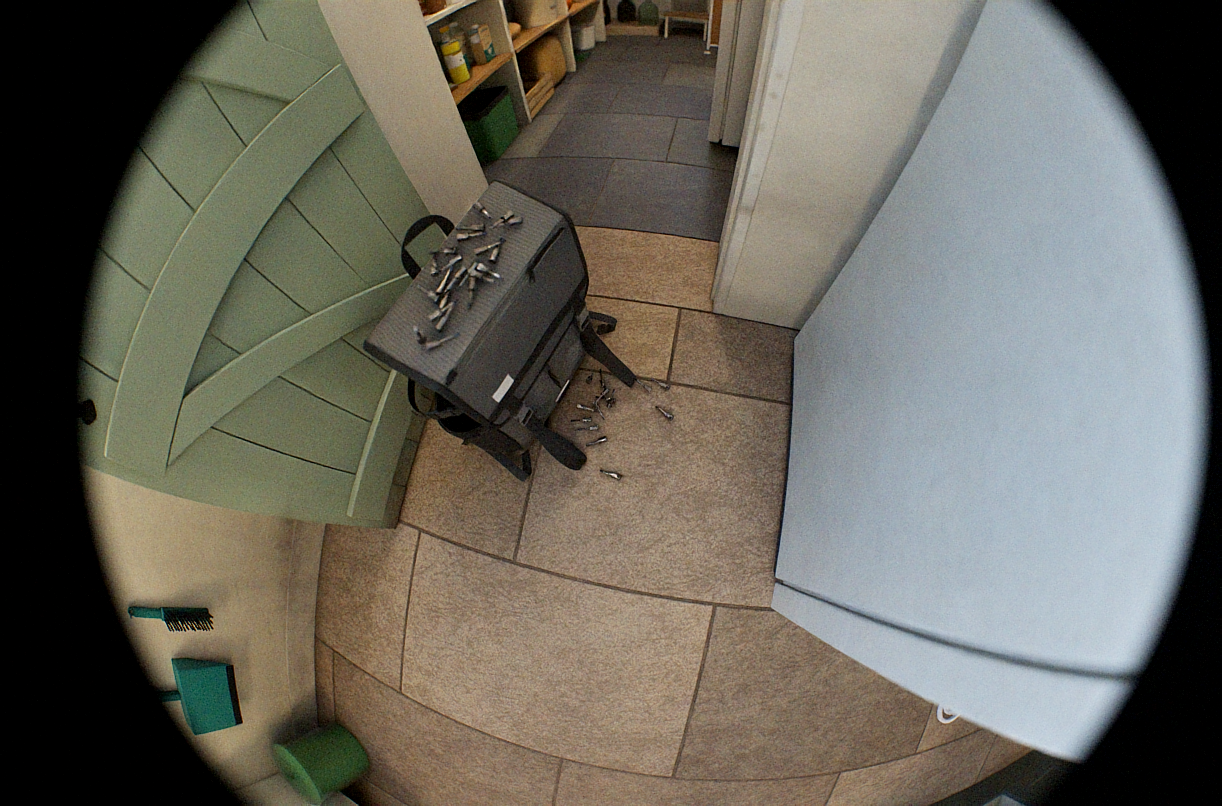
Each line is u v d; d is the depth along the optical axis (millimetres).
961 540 255
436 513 895
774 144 520
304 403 523
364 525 734
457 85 951
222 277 271
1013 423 215
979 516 239
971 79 195
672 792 616
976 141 229
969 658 184
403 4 364
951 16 169
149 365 158
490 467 938
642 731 695
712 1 738
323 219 462
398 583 823
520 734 684
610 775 642
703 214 1223
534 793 606
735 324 1065
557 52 1483
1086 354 131
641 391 1001
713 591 824
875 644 338
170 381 202
